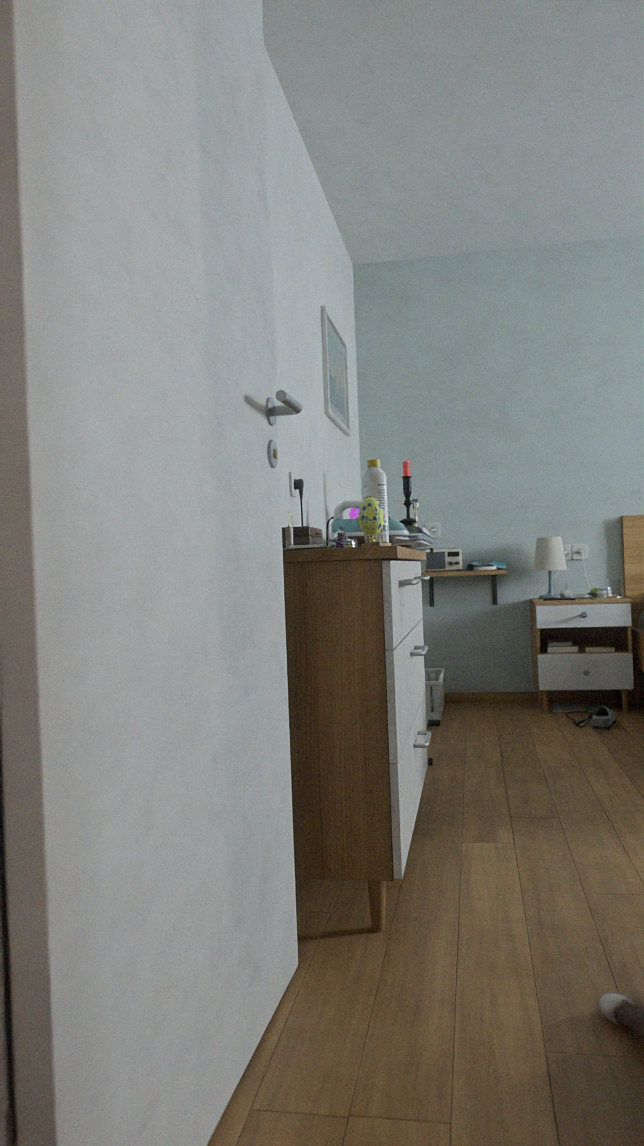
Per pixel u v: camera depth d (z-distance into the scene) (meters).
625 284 4.352
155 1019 0.941
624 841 2.205
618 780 2.814
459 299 4.504
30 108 0.752
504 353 4.464
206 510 1.165
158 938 0.957
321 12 2.505
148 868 0.938
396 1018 1.383
